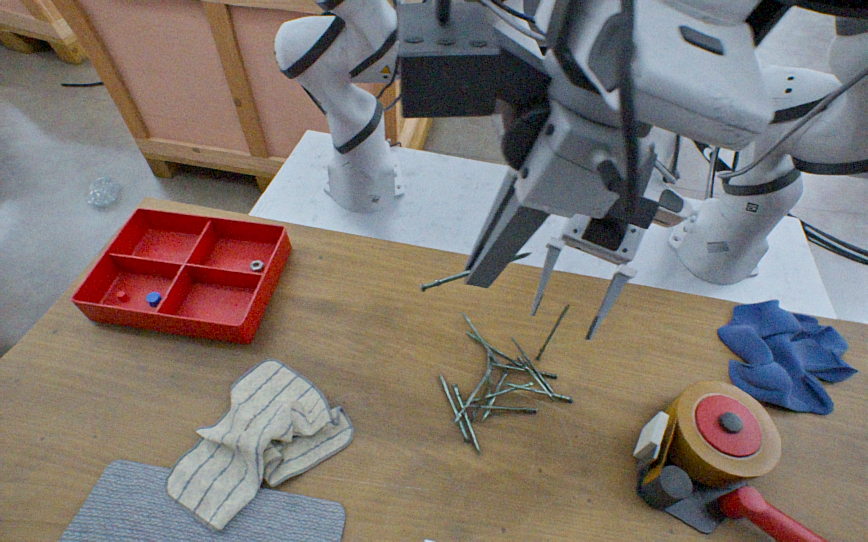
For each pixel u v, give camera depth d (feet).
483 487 1.731
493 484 1.738
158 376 1.974
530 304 2.249
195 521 1.622
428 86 0.716
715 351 2.108
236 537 1.595
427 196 3.602
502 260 1.098
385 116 5.087
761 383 1.927
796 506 1.716
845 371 1.996
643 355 2.090
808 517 1.699
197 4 4.628
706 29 0.621
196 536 1.593
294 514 1.647
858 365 2.083
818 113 2.280
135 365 2.002
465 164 3.851
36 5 7.828
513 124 0.808
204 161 6.228
